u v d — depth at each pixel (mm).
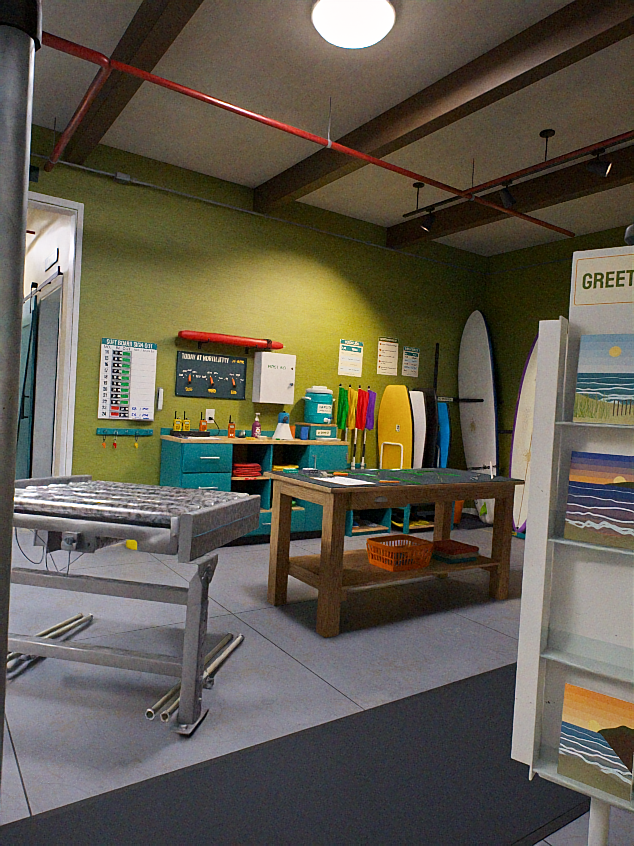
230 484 4779
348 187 5107
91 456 4582
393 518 5965
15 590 3500
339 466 5376
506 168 4536
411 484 3284
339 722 2224
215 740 2065
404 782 1883
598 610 987
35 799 1715
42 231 5708
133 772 1863
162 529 2107
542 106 3612
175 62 3363
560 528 1024
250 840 1595
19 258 403
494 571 3827
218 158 4653
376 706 2361
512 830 1691
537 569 1042
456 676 2680
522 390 6163
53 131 4313
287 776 1880
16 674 2464
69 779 1812
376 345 6157
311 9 2816
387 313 6220
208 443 4631
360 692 2476
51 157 4061
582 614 1001
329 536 3041
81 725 2111
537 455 1045
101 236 4541
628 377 944
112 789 1777
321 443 5245
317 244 5674
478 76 3140
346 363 5942
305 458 5219
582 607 1001
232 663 2683
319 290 5715
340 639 3034
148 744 2019
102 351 4573
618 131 3866
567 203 5191
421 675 2670
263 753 1997
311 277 5654
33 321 5594
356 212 5741
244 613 3332
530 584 1049
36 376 5659
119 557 4346
